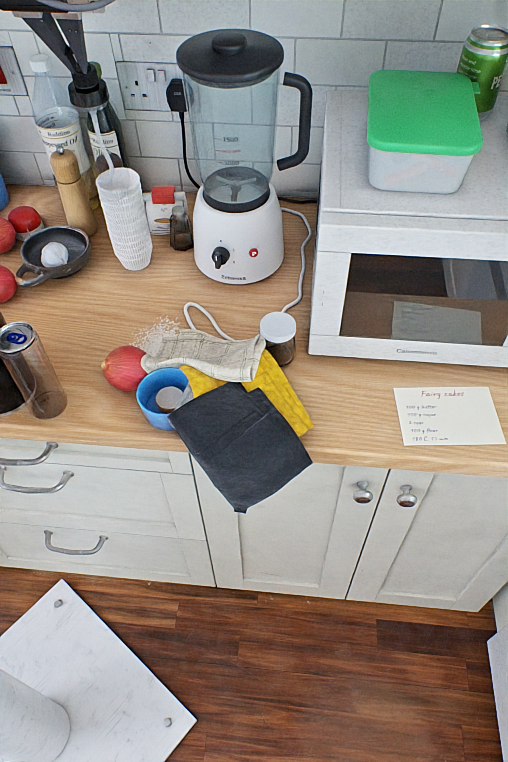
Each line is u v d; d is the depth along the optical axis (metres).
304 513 1.117
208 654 1.506
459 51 0.966
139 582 1.624
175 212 1.062
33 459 0.961
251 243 0.979
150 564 1.430
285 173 1.177
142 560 1.413
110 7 0.966
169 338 0.974
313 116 1.078
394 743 1.379
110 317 1.011
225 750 1.376
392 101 0.770
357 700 1.436
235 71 0.766
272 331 0.886
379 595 1.418
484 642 1.514
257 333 0.982
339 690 1.450
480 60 0.803
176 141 1.146
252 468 0.802
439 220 0.734
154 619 1.562
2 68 1.062
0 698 1.028
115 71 1.049
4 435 0.895
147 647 1.519
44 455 0.965
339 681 1.463
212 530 1.206
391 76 0.813
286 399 0.852
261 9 0.946
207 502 1.103
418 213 0.742
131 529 1.246
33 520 1.261
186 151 1.161
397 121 0.738
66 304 1.032
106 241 1.139
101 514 1.218
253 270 1.022
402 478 0.957
